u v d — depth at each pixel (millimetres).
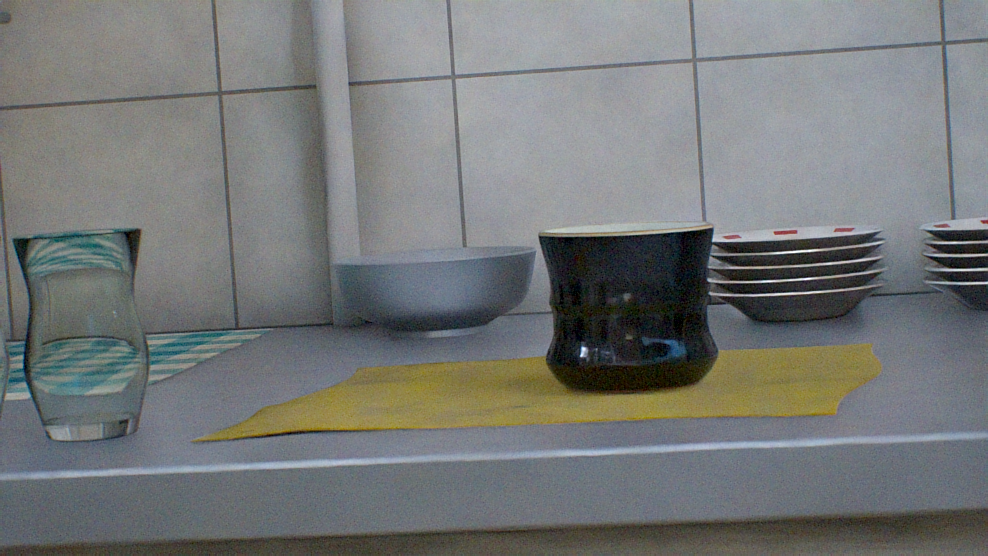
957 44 1482
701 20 1506
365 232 1550
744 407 991
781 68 1500
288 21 1548
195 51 1560
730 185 1511
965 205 1488
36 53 1577
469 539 959
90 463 958
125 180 1574
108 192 1576
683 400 1028
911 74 1488
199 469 933
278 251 1561
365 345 1395
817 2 1494
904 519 931
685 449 902
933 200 1491
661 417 977
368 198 1548
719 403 1009
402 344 1385
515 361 1238
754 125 1506
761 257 1346
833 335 1272
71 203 1581
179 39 1561
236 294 1567
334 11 1505
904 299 1463
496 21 1527
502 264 1399
